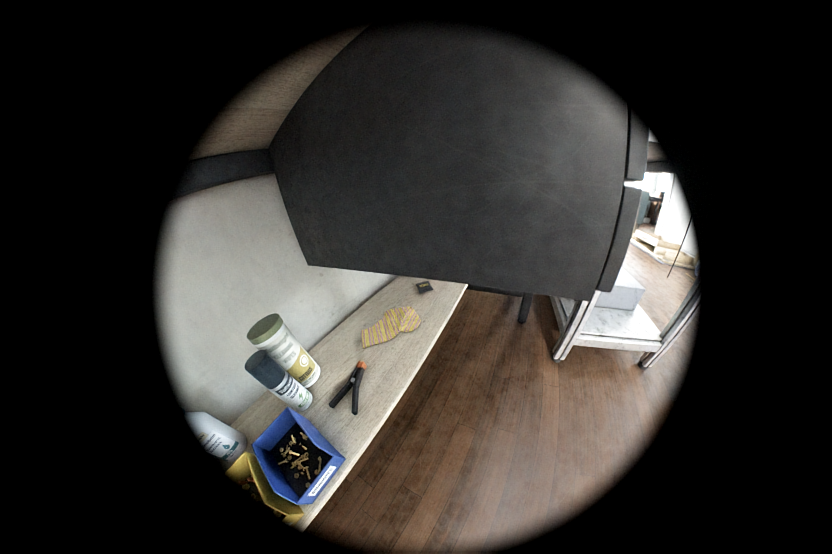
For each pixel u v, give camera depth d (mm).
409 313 549
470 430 362
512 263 155
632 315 372
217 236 225
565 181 95
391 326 500
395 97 110
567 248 120
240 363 287
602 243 101
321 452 190
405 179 159
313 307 491
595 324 399
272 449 177
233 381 264
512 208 128
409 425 397
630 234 83
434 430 377
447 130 114
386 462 309
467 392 463
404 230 196
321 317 522
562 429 295
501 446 309
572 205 101
